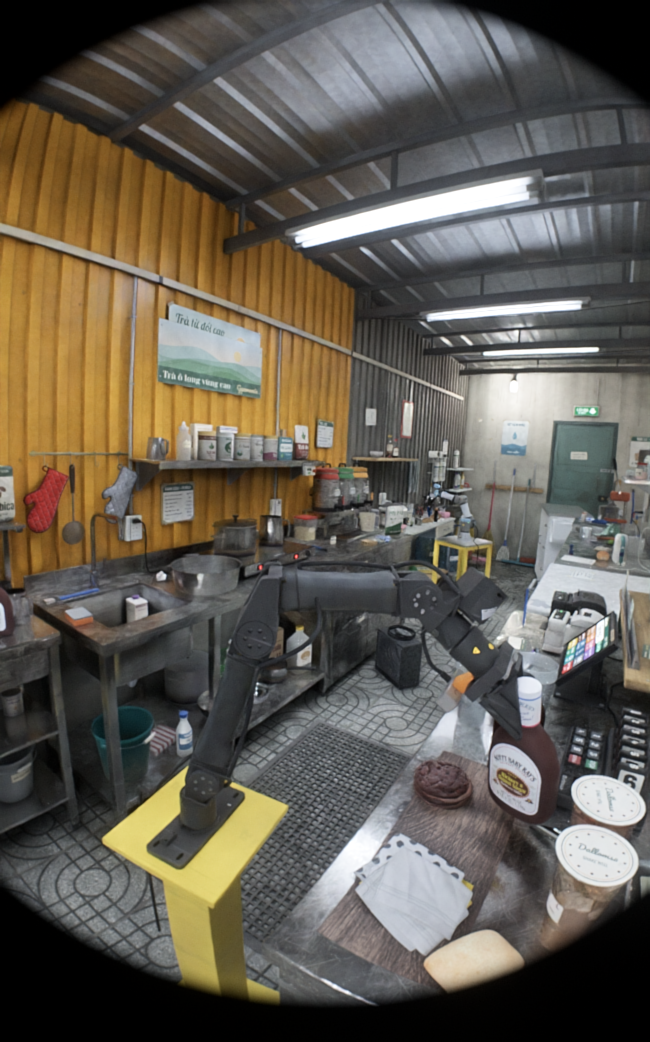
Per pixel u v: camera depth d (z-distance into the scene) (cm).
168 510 233.4
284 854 153.3
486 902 52.3
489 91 149.9
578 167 146.4
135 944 109.3
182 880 58.1
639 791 63.4
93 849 145.3
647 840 59.7
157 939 113.1
